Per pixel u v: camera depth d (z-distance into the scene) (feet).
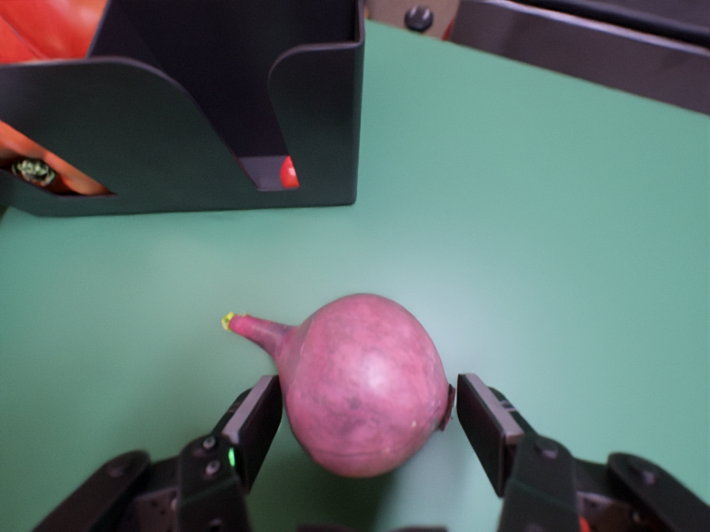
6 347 0.554
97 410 0.511
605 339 0.515
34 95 0.331
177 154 0.438
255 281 0.577
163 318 0.560
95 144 0.413
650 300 0.533
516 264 0.566
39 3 0.361
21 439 0.501
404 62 0.755
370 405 0.285
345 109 0.362
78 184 0.534
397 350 0.308
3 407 0.519
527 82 0.715
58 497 0.471
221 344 0.539
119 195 0.551
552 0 0.948
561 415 0.479
